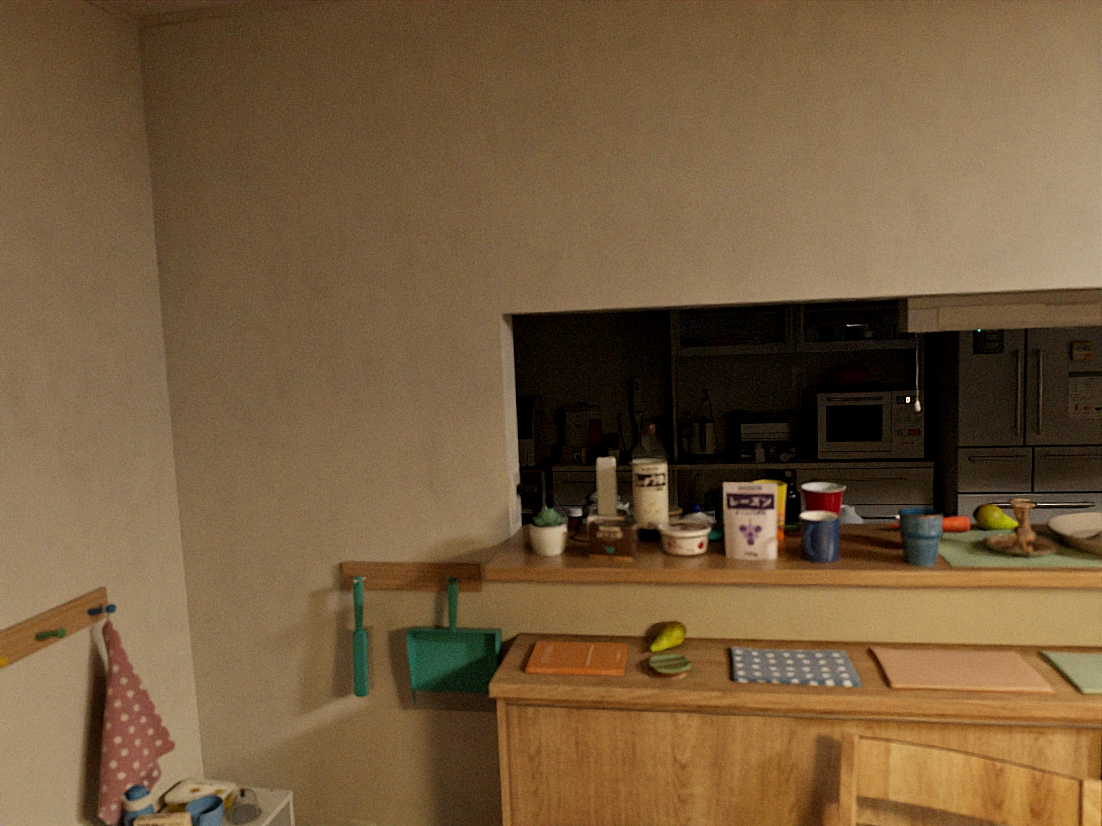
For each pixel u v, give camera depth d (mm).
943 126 1704
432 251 1934
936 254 1732
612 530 1727
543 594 1970
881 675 1660
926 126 1710
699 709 1645
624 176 1835
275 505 2077
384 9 1895
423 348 1962
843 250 1766
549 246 1882
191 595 2150
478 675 1972
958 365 3470
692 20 1774
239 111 1987
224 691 2161
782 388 4272
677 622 1855
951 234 1723
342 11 1914
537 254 1889
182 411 2099
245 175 2001
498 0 1846
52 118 1736
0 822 1561
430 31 1881
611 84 1819
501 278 1910
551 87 1844
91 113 1851
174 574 2107
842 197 1755
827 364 4218
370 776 2107
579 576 1690
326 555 2065
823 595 1849
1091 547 1591
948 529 1819
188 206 2037
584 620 1958
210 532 2120
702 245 1819
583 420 4175
